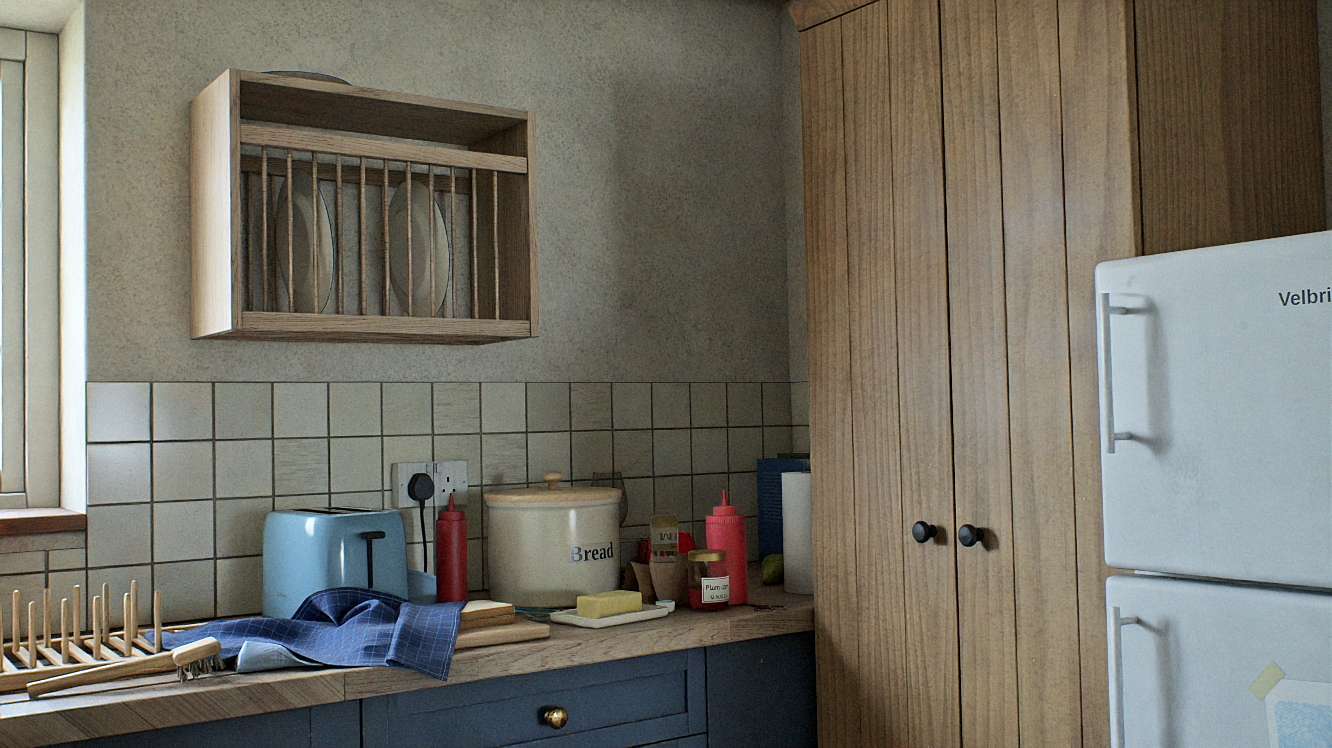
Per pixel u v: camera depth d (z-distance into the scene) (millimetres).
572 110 2651
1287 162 1867
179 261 2173
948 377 1901
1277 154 1852
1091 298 1691
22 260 2262
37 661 1699
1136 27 1659
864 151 2052
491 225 2416
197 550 2161
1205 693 1425
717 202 2866
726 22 2905
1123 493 1515
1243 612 1388
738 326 2886
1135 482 1501
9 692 1584
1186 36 1726
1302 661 1333
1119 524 1519
